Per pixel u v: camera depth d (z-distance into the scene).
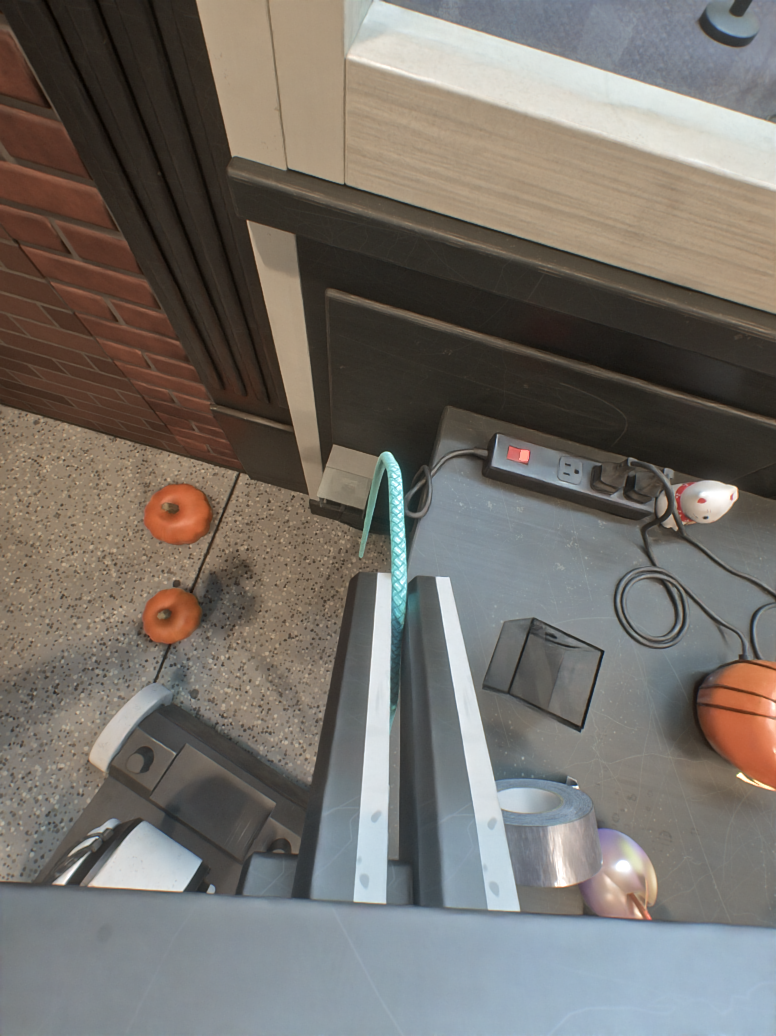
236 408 0.939
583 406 0.524
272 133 0.335
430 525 0.509
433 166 0.327
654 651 0.493
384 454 0.118
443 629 0.075
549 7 0.415
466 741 0.054
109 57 0.360
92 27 0.343
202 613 1.177
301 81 0.298
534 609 0.493
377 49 0.283
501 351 0.473
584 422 0.553
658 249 0.341
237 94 0.316
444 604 0.082
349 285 0.457
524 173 0.316
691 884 0.428
